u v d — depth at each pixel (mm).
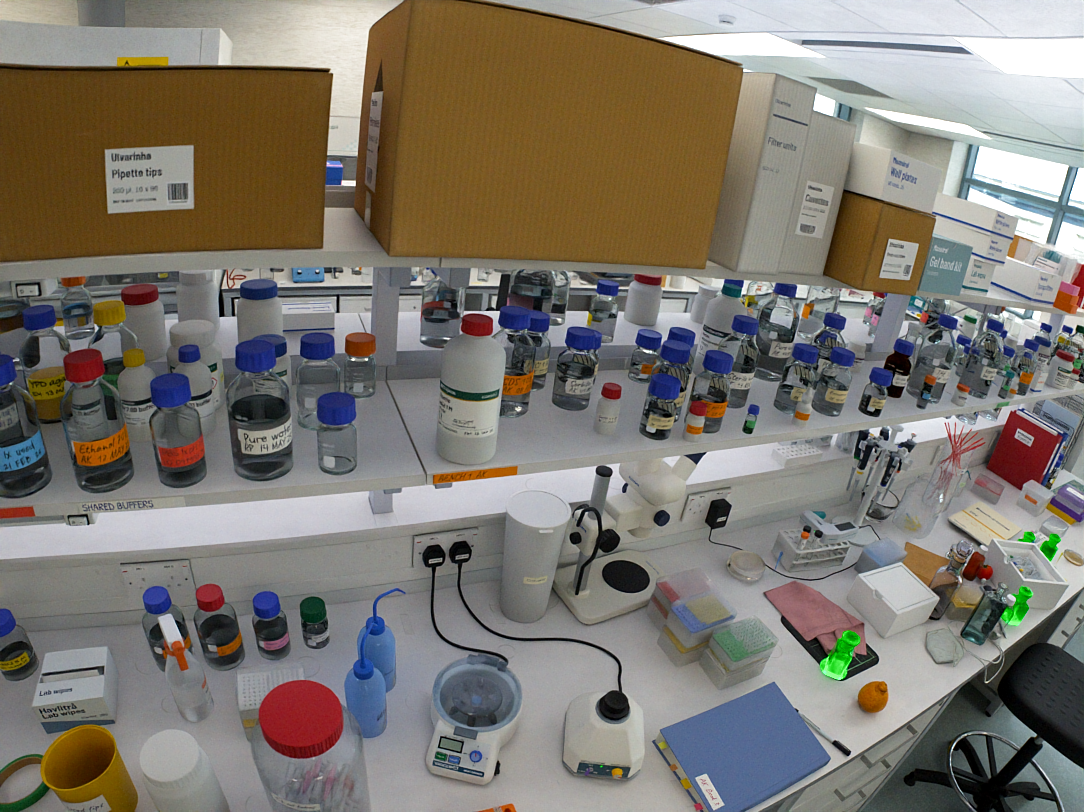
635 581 1454
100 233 558
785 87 774
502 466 908
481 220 700
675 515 1607
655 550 1628
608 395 1016
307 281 3387
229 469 790
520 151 681
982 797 1688
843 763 1033
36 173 500
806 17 2505
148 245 588
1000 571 1584
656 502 1284
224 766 868
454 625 1287
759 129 804
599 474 1248
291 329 1262
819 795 1217
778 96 776
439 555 1299
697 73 719
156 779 657
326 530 1169
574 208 740
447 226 687
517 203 708
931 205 959
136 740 861
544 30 624
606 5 3203
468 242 705
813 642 1350
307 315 1265
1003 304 1346
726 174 878
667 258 827
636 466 1316
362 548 1248
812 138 860
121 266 575
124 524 1054
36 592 968
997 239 1201
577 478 1484
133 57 2339
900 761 1504
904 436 2003
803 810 1228
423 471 866
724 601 1467
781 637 1364
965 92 2990
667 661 1267
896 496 2059
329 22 3330
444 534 1308
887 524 1878
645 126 726
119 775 711
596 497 1272
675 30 3608
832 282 1027
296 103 592
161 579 1070
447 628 1275
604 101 692
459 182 670
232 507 1176
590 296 4996
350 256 685
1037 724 1407
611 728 970
